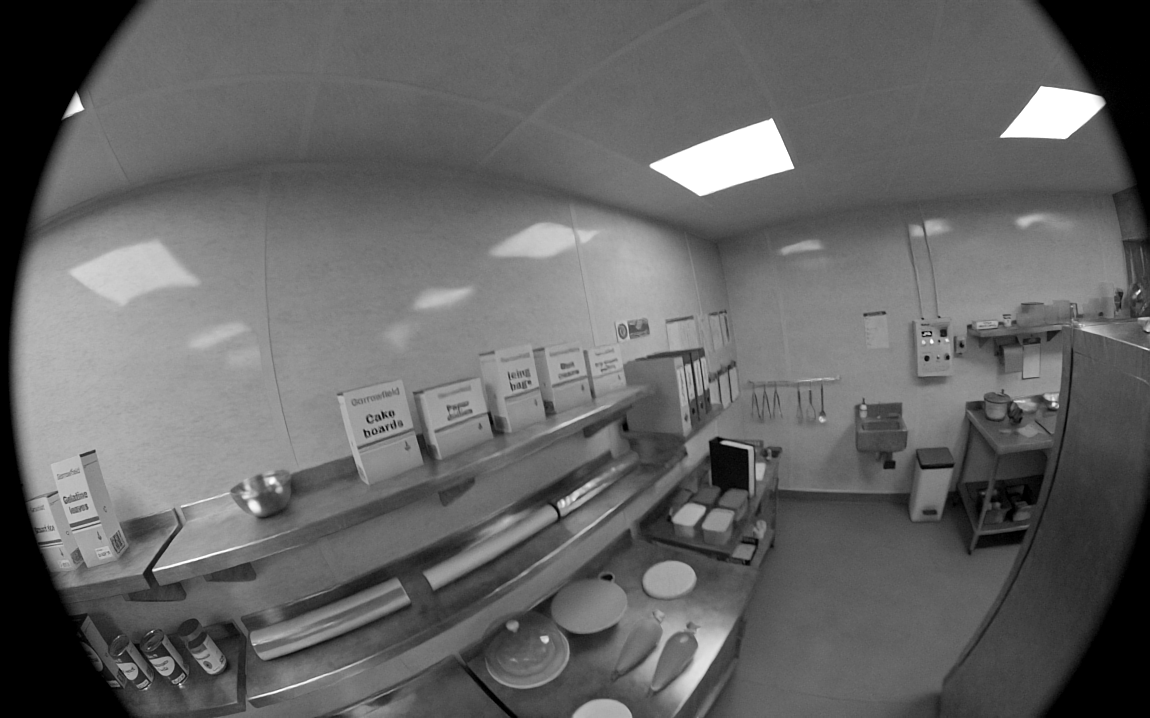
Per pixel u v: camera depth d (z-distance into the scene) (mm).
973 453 1385
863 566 1520
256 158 453
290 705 316
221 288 452
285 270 589
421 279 891
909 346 1796
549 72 591
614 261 1592
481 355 903
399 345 836
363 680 541
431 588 663
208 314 426
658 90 707
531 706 621
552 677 667
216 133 282
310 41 248
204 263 405
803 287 2360
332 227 681
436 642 764
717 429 2435
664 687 644
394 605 554
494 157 951
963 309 1391
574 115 798
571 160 1082
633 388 1206
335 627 432
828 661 969
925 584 1040
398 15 296
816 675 920
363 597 523
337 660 368
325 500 505
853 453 2239
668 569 1189
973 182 897
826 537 1999
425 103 587
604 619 900
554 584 1163
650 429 1422
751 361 2815
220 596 320
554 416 990
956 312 1444
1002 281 1061
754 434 2902
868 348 2053
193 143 246
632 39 499
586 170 1185
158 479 269
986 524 918
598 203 1535
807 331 2410
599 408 992
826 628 1199
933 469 1511
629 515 1549
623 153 1080
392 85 479
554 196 1317
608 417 1239
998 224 971
